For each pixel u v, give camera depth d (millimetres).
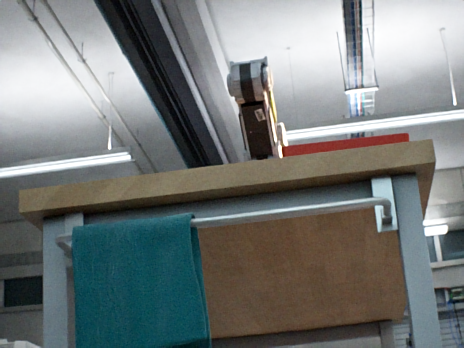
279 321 2233
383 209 1173
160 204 1293
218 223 1162
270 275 1756
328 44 6328
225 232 1451
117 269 1142
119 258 1146
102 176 8504
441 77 6967
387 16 5996
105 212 1306
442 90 7202
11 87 6575
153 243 1152
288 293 1927
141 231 1157
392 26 6134
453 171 8996
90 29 5872
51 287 1263
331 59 6554
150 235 1154
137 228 1161
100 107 7041
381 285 1928
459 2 5865
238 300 1956
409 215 1219
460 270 8601
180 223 1153
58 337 1232
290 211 1149
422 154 1219
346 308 2142
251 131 1652
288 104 7259
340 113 7506
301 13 5888
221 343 2410
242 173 1251
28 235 9488
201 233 1447
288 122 7609
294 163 1244
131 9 5027
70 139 7599
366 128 6051
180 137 6796
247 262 1645
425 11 5958
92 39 6002
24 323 9116
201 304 1106
